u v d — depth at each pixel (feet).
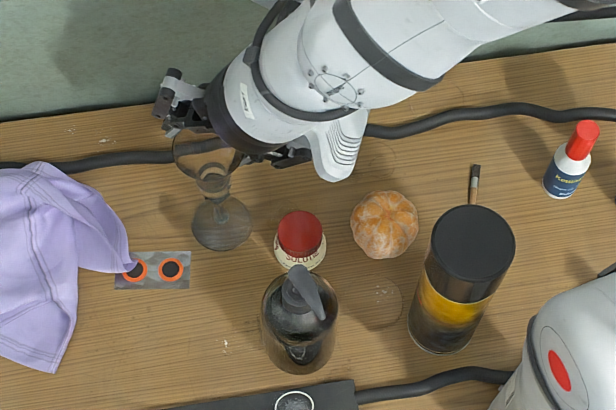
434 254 2.485
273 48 2.020
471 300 2.577
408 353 3.054
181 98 2.500
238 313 3.104
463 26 1.516
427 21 1.552
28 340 3.048
